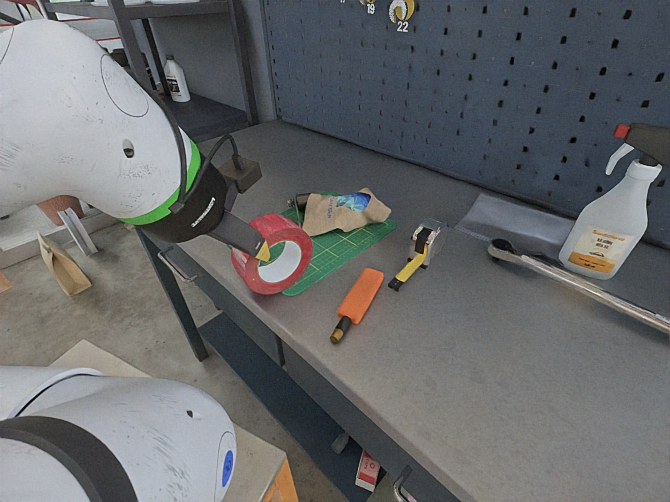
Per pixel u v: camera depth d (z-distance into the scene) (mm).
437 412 406
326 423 1076
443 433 387
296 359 564
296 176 902
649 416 398
